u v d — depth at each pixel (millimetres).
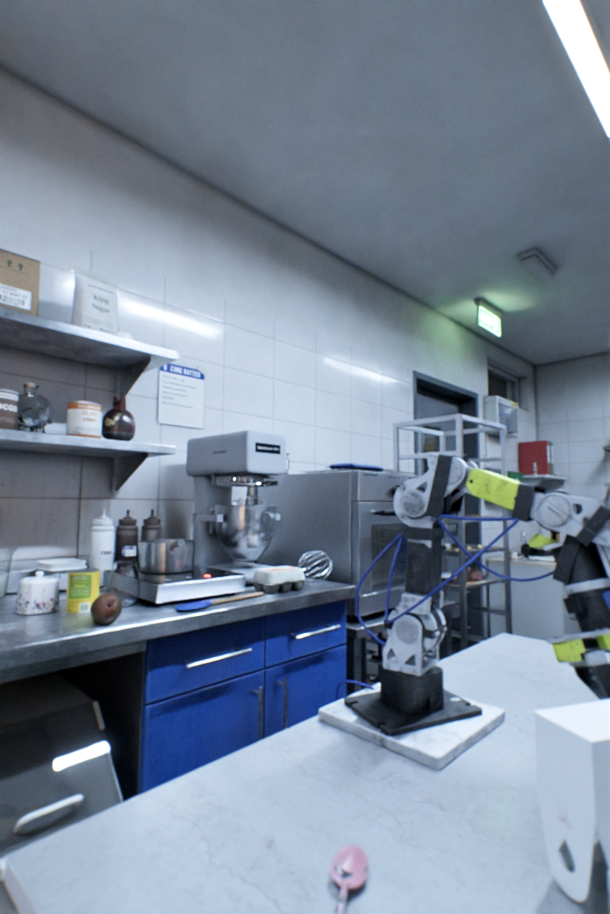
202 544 1829
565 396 4761
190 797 572
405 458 2617
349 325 2865
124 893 432
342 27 1476
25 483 1601
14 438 1326
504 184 2184
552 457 4464
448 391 3768
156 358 1685
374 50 1549
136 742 1172
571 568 644
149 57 1579
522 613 3724
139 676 1184
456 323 3829
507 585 2626
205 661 1228
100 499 1771
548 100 1735
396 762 652
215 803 561
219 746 1293
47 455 1653
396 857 478
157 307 1979
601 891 439
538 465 4418
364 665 1832
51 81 1673
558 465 4762
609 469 4458
